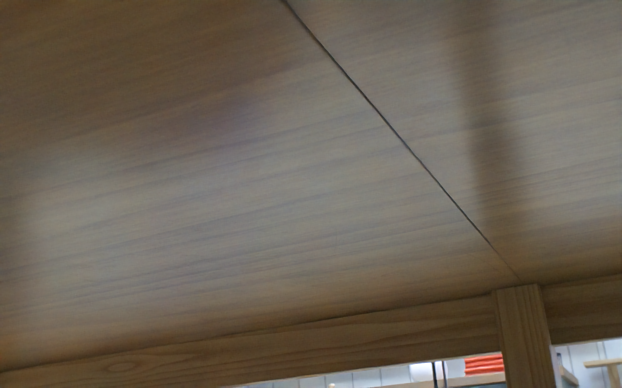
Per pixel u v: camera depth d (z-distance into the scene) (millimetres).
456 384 2778
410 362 1155
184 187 656
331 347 1218
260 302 1093
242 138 571
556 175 688
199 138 566
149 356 1364
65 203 674
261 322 1229
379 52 468
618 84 529
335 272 962
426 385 2824
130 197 670
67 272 880
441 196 721
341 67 483
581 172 685
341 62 476
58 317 1095
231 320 1198
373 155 618
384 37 452
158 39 438
